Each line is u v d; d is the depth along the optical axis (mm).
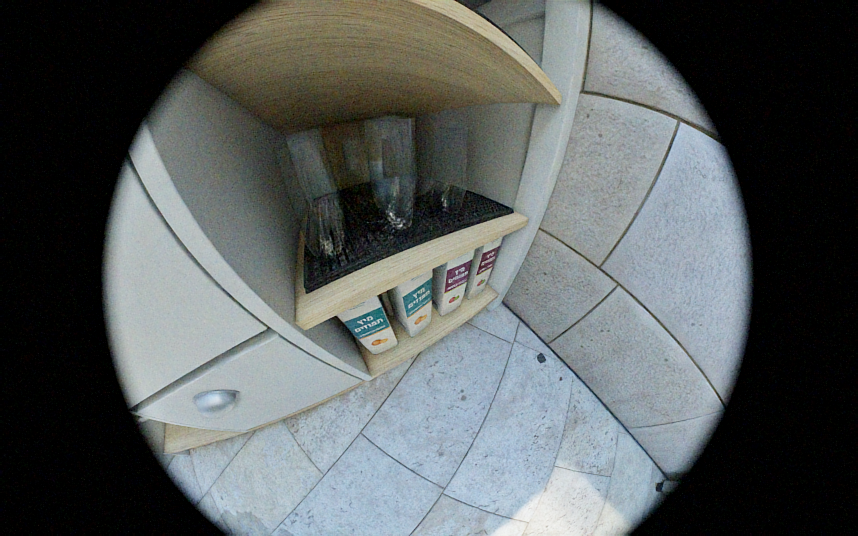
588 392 300
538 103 144
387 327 287
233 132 54
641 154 83
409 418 322
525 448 238
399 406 345
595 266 247
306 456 207
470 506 149
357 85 122
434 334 388
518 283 477
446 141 382
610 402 233
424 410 338
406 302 268
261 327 93
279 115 126
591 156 160
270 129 148
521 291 477
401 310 298
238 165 70
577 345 334
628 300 188
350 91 135
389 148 472
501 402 339
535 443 241
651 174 83
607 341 246
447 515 135
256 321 88
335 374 214
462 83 135
